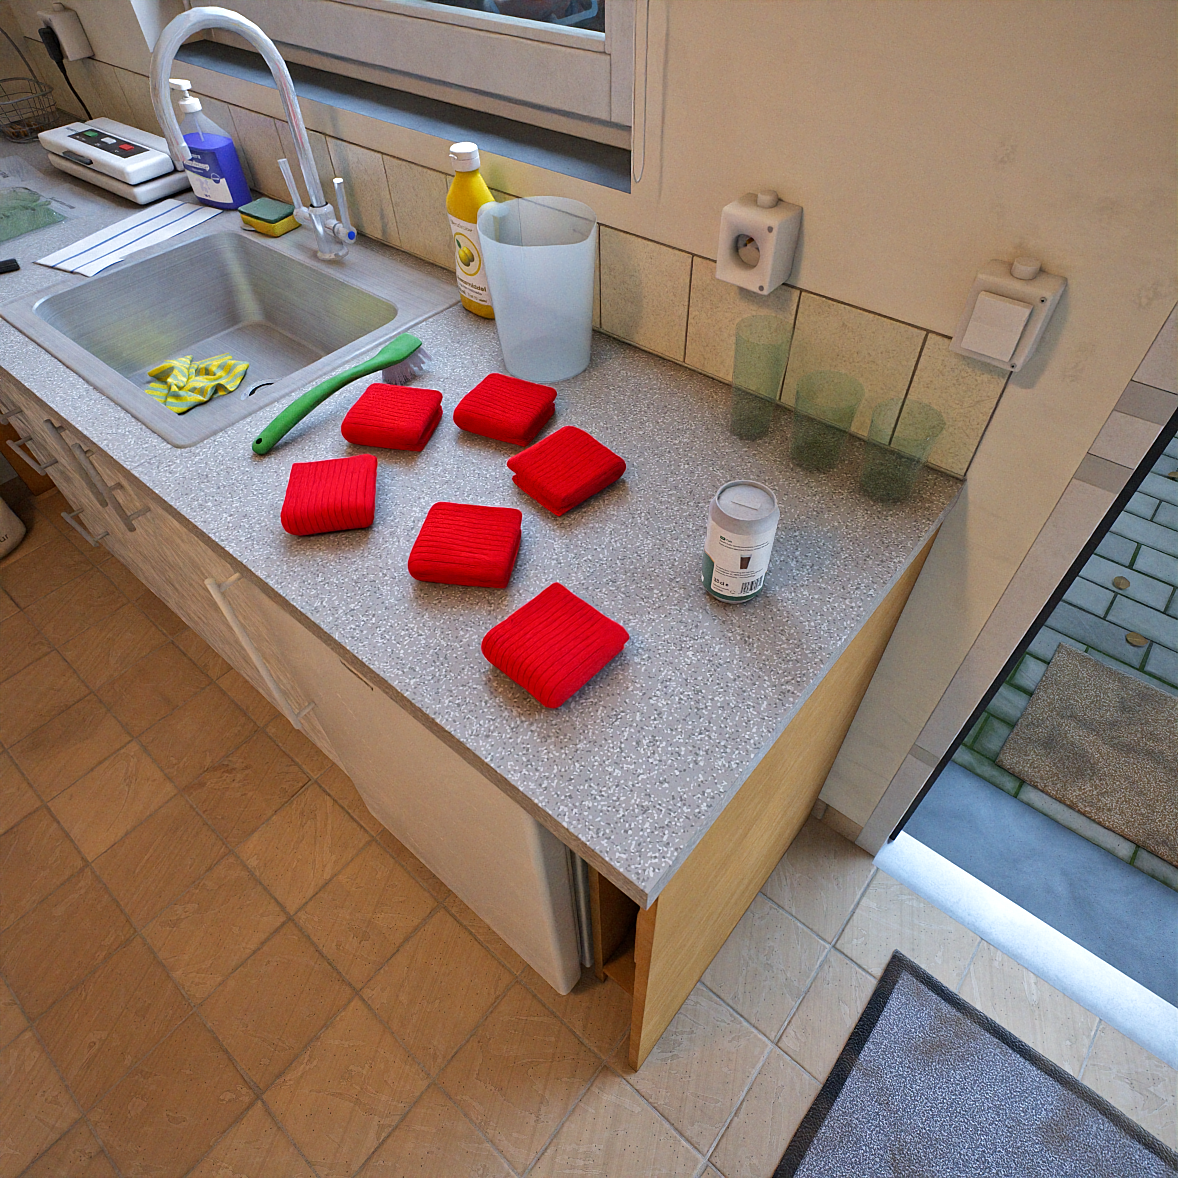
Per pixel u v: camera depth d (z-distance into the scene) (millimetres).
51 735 1714
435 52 1122
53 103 1891
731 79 768
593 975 1344
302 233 1352
